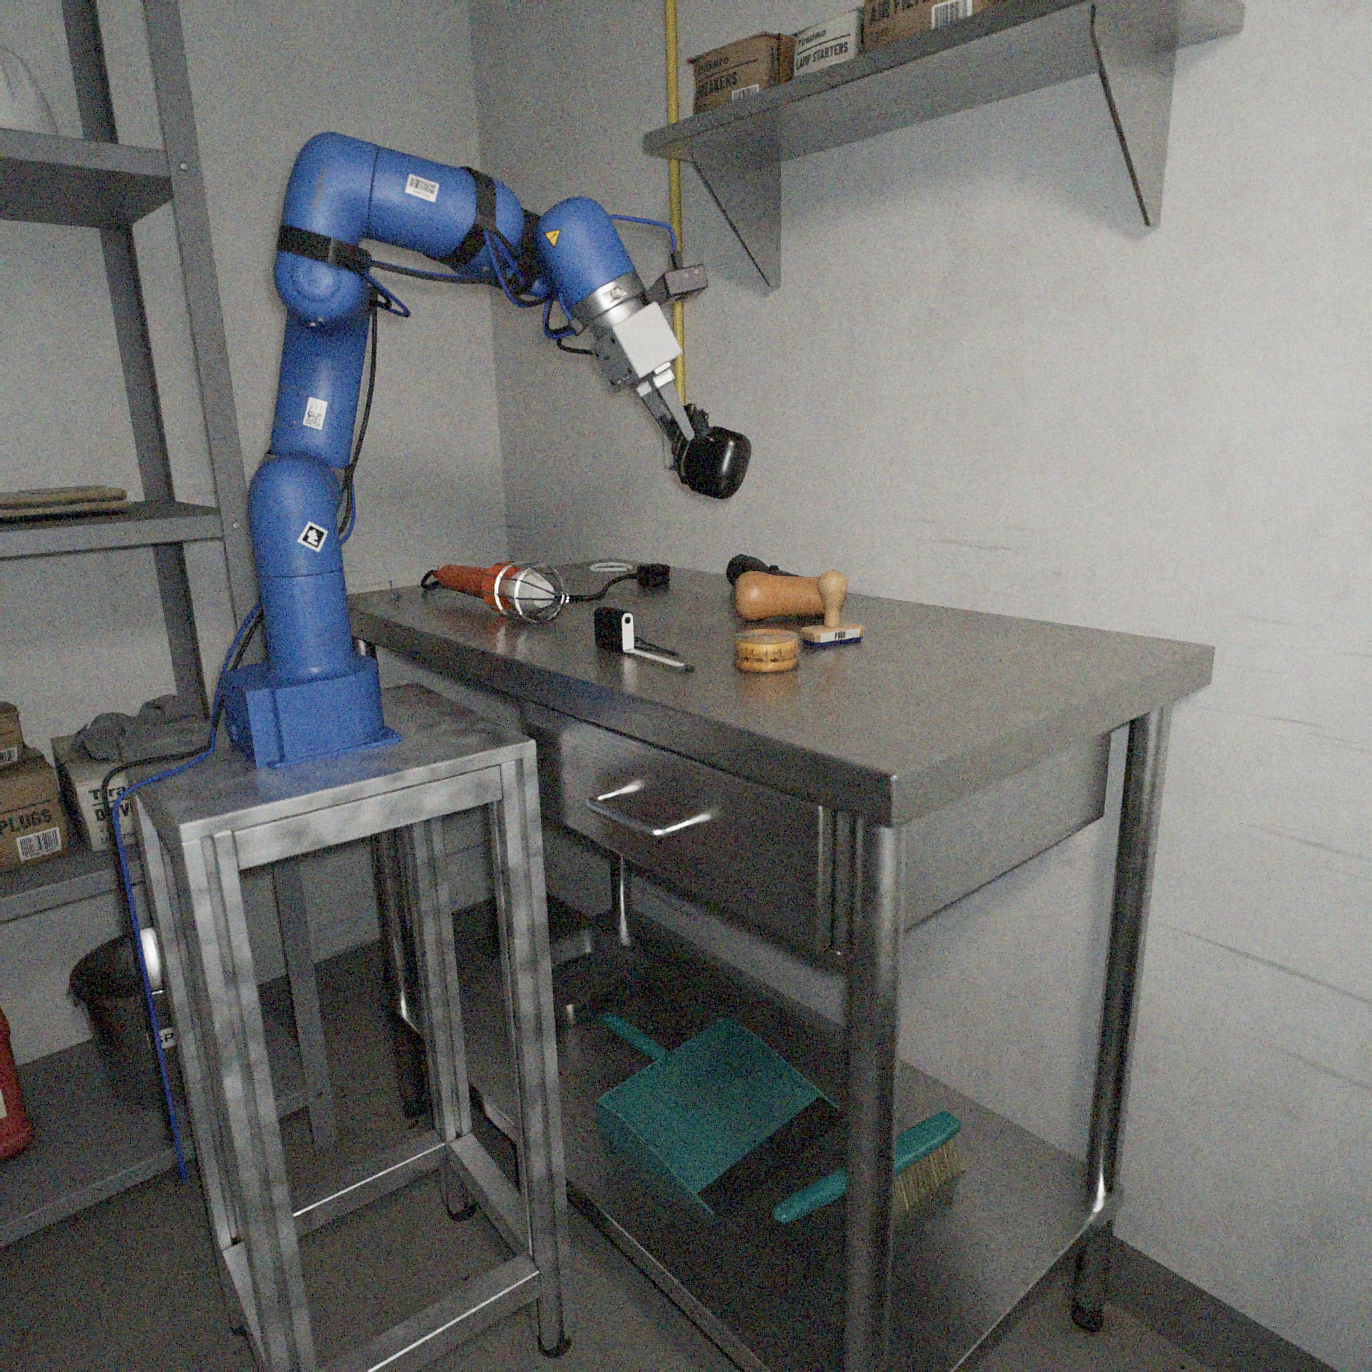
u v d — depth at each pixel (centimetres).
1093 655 95.4
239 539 127.4
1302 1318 105.0
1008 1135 123.7
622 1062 139.8
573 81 155.3
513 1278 112.3
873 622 113.0
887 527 126.0
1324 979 96.7
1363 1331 100.4
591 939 167.9
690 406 99.3
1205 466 95.9
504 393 187.7
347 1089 166.4
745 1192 115.6
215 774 91.3
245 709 91.9
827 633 101.6
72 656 151.0
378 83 165.0
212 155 151.0
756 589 112.4
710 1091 132.6
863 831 71.5
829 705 81.6
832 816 73.5
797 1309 100.5
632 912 182.1
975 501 115.7
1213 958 104.7
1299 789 95.1
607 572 154.9
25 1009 155.8
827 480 132.0
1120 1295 121.7
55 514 131.9
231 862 82.8
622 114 148.3
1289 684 94.0
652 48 141.0
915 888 80.7
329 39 158.8
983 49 89.0
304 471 91.6
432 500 185.1
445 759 93.6
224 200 153.2
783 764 73.4
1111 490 103.3
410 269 87.9
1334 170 83.7
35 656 147.8
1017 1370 114.7
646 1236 110.0
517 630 114.0
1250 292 90.2
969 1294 101.7
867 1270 81.0
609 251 92.3
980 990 129.1
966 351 112.9
